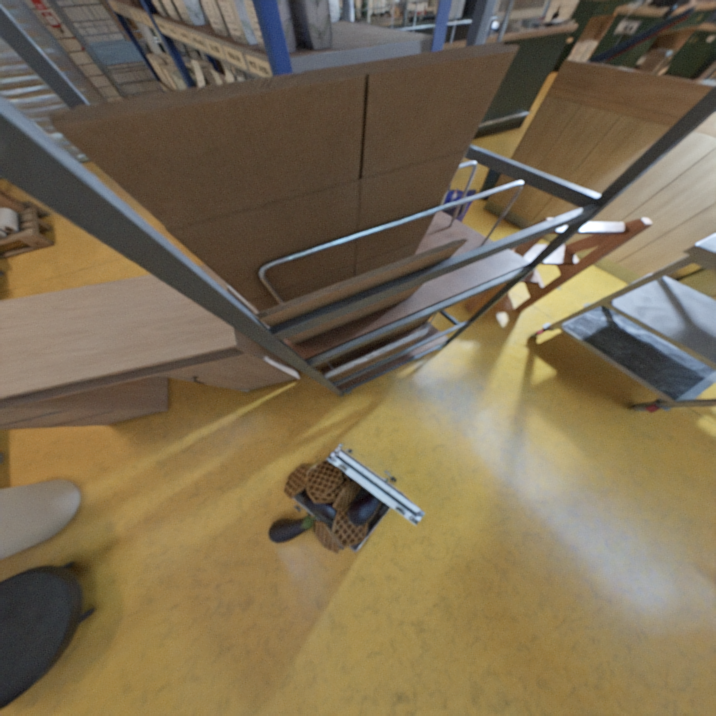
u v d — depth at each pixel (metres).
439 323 1.590
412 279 0.388
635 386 1.342
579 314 1.202
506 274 0.697
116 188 2.595
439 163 0.373
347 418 1.280
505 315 1.614
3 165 0.097
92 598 0.938
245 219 0.311
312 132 0.248
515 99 2.814
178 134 0.202
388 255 0.595
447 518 1.049
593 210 0.487
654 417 1.253
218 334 0.706
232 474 1.152
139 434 1.257
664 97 1.150
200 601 0.929
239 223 0.313
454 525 1.035
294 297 0.581
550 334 1.529
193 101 0.191
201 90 0.204
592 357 1.440
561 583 0.936
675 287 1.101
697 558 0.966
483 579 0.946
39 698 0.814
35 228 2.039
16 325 0.737
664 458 1.154
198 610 0.916
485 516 1.050
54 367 0.659
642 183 1.377
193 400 1.347
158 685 0.824
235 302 0.245
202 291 0.204
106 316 0.749
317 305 0.342
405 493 1.099
